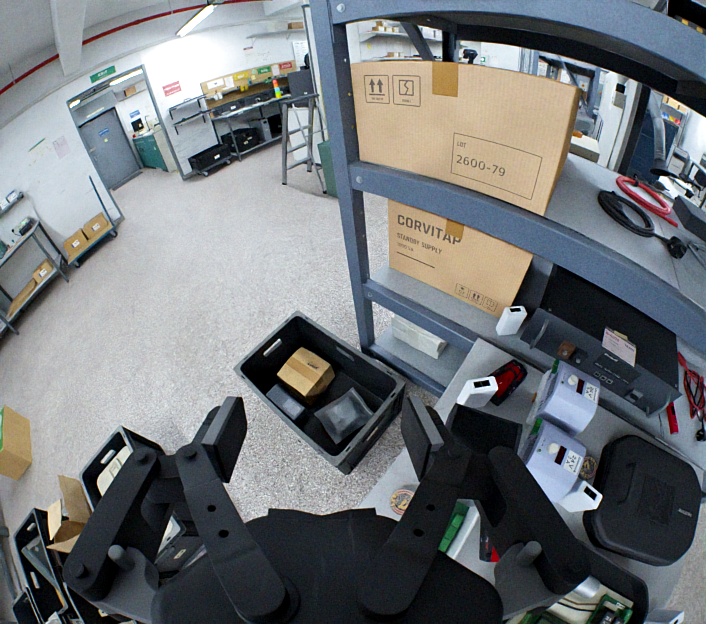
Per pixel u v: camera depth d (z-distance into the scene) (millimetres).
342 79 429
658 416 447
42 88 1231
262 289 1852
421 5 240
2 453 720
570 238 357
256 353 1148
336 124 503
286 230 2304
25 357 1649
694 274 278
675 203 420
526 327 635
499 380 518
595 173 540
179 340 1626
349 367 1258
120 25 1533
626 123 487
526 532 54
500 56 5229
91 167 2481
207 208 2875
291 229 2305
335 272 1889
